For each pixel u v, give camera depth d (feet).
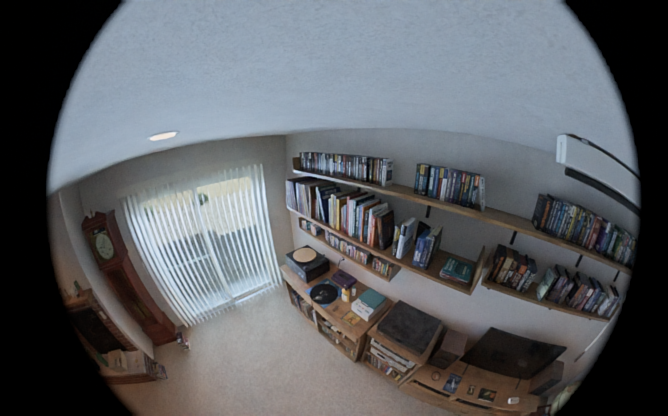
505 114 0.907
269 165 7.378
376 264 4.620
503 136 1.893
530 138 1.292
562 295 1.069
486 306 2.937
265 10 0.244
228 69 0.557
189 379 2.394
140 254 3.416
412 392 3.103
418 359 3.020
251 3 0.197
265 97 1.189
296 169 6.245
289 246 9.275
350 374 4.497
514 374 1.445
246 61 0.534
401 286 4.849
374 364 4.564
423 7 0.225
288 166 7.897
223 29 0.265
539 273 1.899
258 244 12.945
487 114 1.105
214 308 6.369
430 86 0.861
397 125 3.312
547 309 1.544
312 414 2.771
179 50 0.250
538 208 1.760
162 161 3.870
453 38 0.326
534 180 1.924
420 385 2.980
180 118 1.102
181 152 4.396
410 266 3.249
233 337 5.315
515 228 1.910
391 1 0.231
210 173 5.502
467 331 3.336
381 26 0.361
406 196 3.354
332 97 1.370
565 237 1.196
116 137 0.573
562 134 0.570
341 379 4.284
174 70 0.349
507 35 0.174
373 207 3.875
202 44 0.290
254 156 6.743
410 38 0.403
